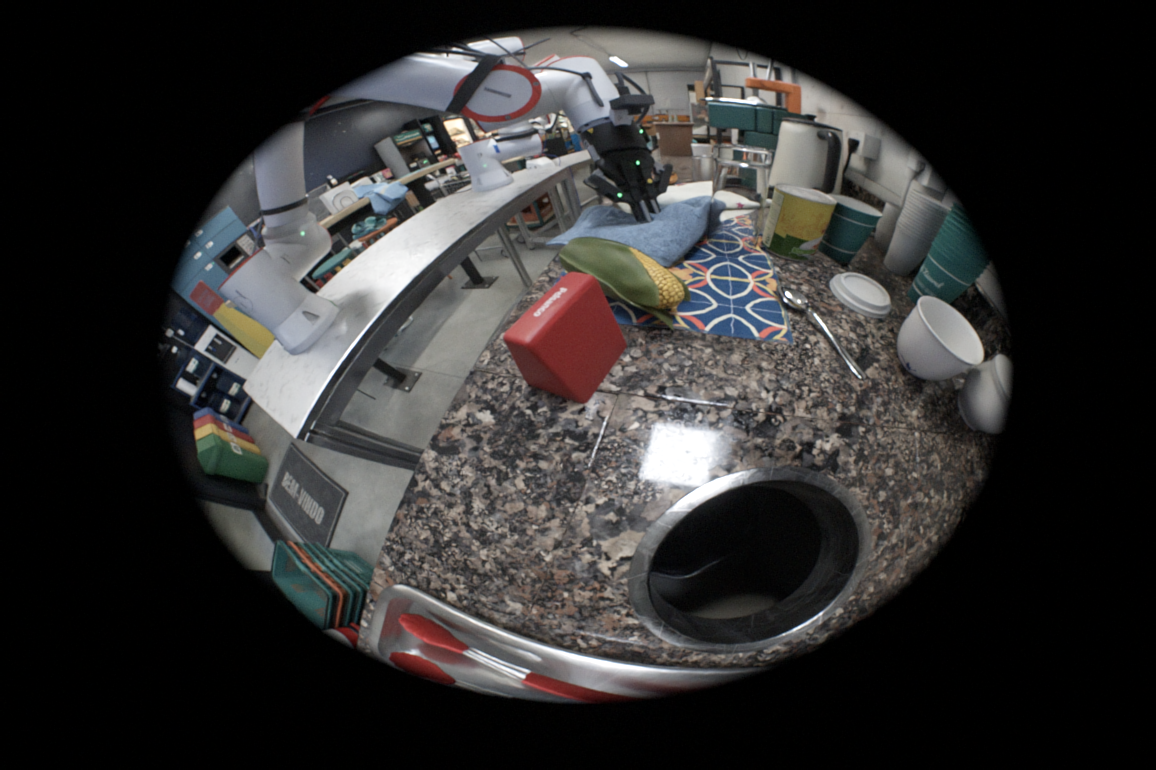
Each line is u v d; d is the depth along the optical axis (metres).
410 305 0.416
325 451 1.225
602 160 0.263
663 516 0.148
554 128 1.529
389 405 1.357
